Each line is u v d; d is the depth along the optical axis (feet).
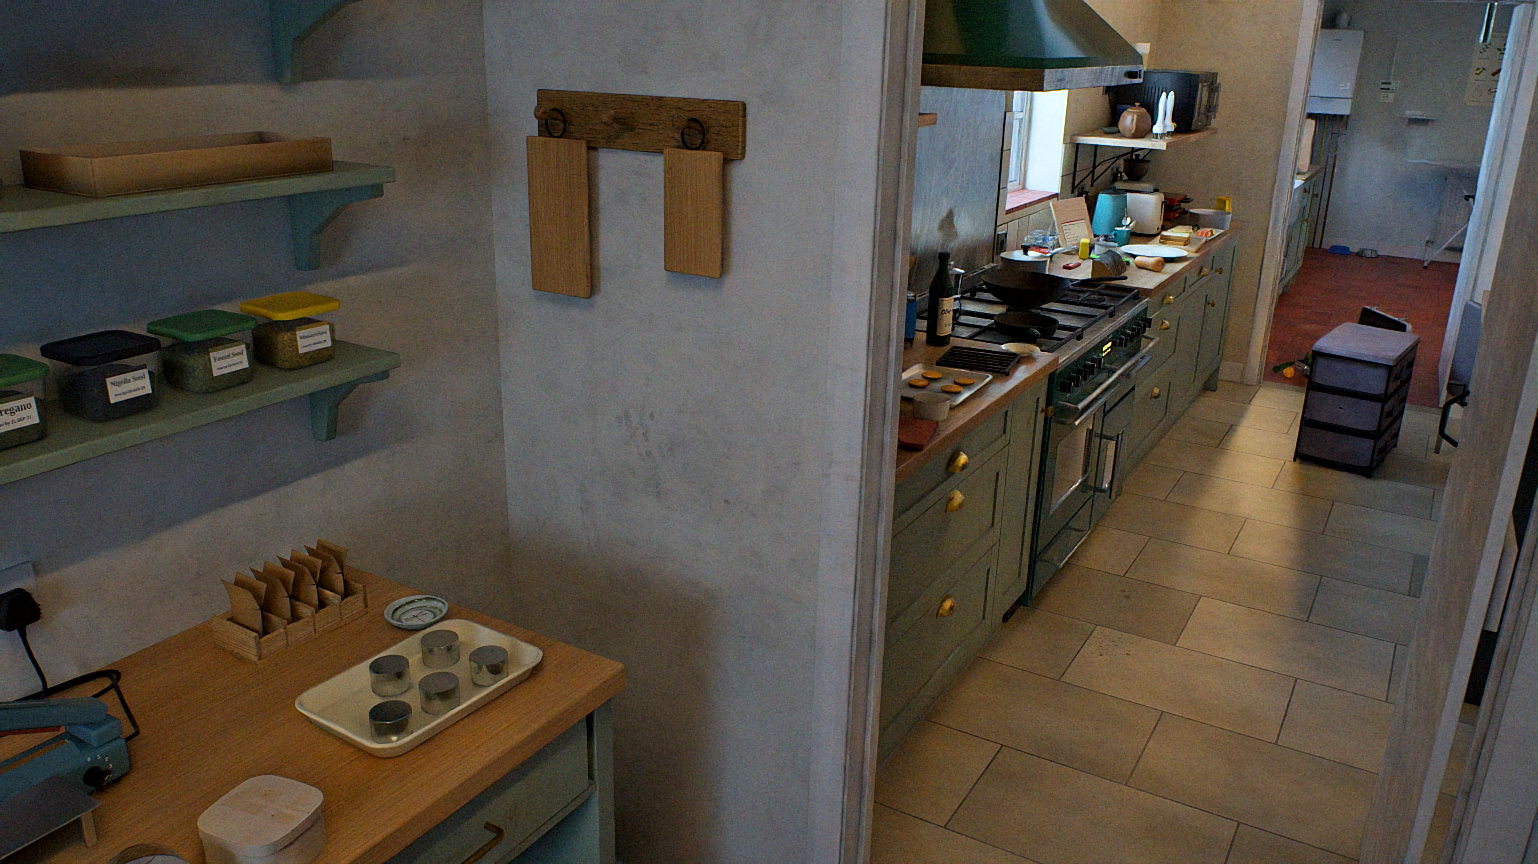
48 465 4.379
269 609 5.656
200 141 5.194
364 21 6.016
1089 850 8.826
